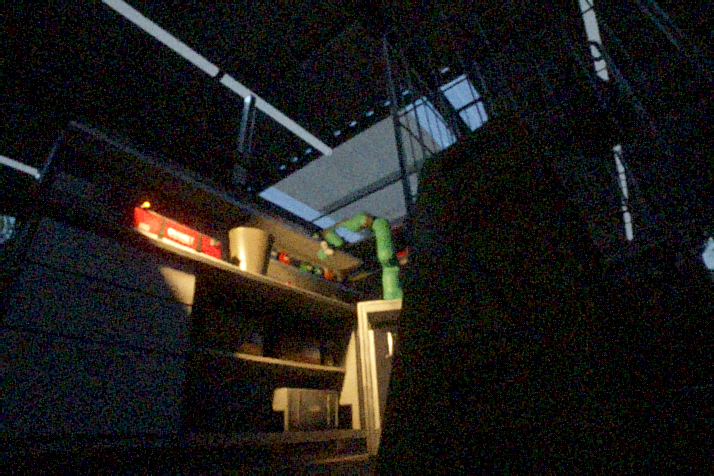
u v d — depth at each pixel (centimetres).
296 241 309.3
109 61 339.2
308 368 210.2
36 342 103.1
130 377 122.3
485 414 34.7
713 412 46.4
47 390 101.2
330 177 537.8
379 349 251.3
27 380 98.3
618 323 46.8
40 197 170.5
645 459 43.3
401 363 47.2
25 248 110.4
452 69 375.7
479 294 43.5
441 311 46.8
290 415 181.5
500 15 324.7
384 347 256.8
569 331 32.7
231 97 399.3
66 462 102.7
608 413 26.5
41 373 101.5
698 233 731.8
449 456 34.9
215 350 164.8
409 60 325.9
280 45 343.7
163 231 158.6
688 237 788.3
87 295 120.2
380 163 516.2
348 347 237.3
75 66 336.8
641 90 68.1
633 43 353.8
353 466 141.3
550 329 34.3
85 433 104.9
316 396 198.5
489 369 37.1
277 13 313.7
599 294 48.8
